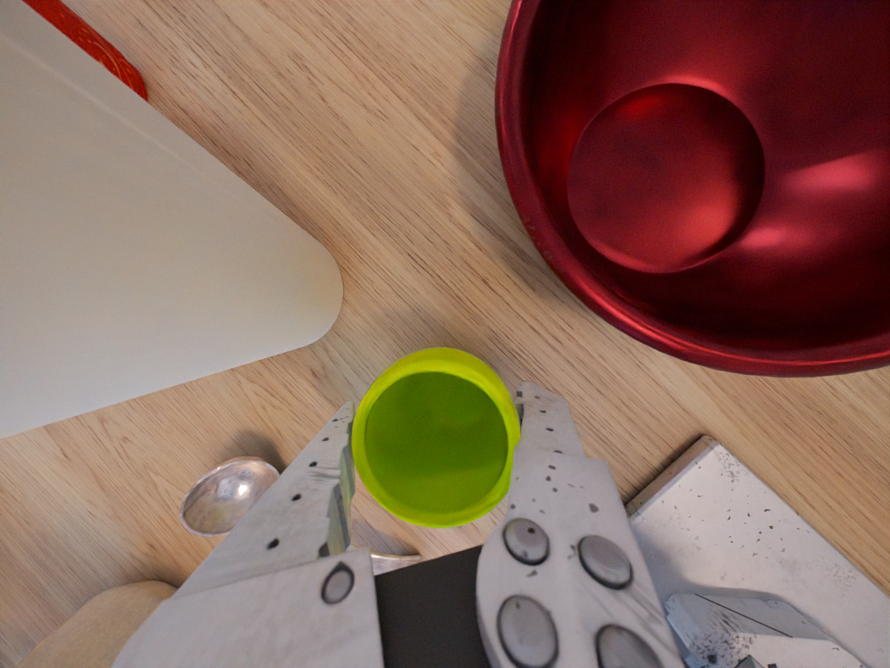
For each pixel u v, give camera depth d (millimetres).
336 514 61
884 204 97
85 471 158
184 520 122
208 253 58
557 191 124
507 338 134
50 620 165
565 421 81
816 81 107
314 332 125
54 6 110
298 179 140
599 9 101
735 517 119
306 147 139
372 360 140
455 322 136
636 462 131
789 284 104
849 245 100
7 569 166
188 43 143
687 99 121
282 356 145
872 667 117
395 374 74
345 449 75
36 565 164
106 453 157
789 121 114
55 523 161
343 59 136
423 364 74
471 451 106
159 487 154
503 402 72
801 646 105
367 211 138
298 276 95
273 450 147
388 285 138
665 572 123
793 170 115
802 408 123
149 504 155
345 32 135
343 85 136
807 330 84
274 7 138
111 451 156
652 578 124
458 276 135
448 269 135
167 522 155
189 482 153
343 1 135
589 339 130
